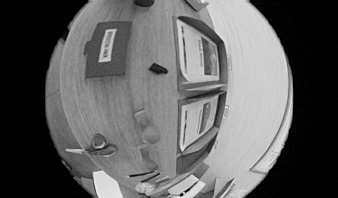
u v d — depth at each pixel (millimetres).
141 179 203
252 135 238
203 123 347
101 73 96
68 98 61
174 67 199
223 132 430
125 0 61
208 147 509
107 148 118
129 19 101
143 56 149
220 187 252
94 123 108
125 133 154
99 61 88
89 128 100
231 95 368
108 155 120
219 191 204
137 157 181
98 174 509
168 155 257
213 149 501
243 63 262
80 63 70
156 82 179
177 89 218
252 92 250
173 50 187
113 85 126
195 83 254
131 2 75
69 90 62
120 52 107
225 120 417
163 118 209
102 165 110
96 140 110
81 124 86
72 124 67
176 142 265
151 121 190
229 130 390
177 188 352
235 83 334
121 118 145
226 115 380
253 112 249
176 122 241
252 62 211
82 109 89
